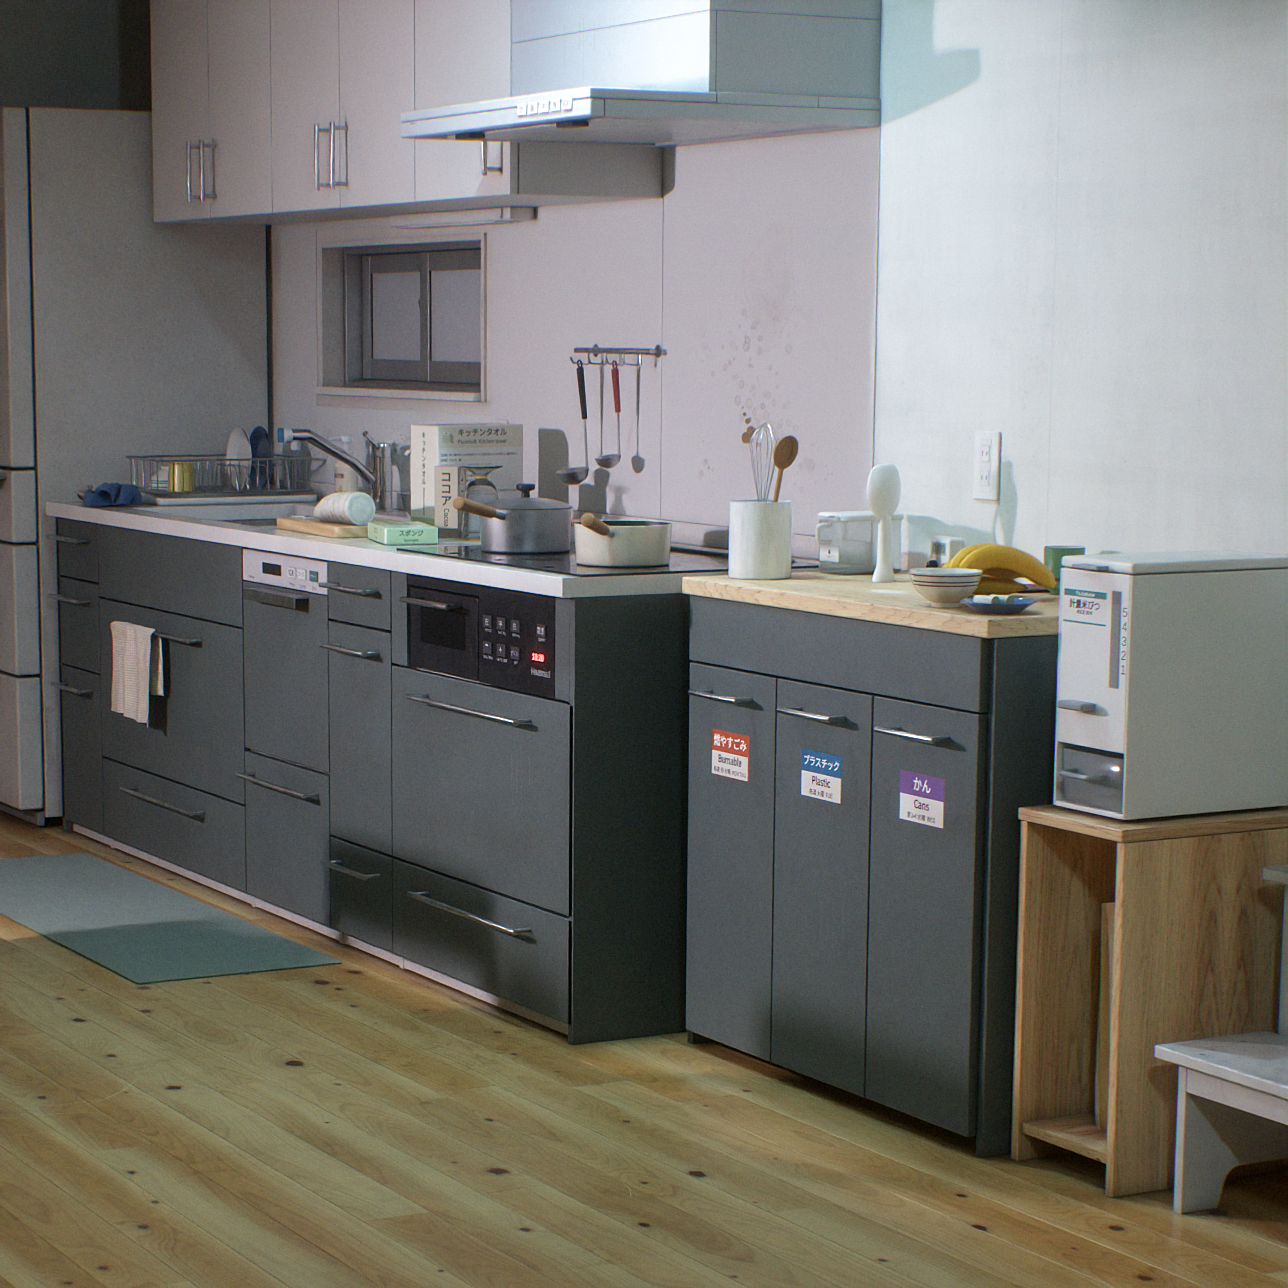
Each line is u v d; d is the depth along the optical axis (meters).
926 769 4.842
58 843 7.733
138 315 7.864
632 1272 4.227
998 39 5.264
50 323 7.758
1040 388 5.235
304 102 6.935
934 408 5.507
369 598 6.182
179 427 7.960
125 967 6.215
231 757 6.882
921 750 4.850
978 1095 4.813
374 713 6.202
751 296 6.004
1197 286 4.865
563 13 5.847
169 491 7.661
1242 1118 4.539
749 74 5.449
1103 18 5.017
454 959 5.966
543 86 5.937
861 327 5.682
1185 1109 4.486
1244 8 4.722
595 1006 5.577
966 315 5.403
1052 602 4.956
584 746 5.487
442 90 6.335
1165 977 4.579
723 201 6.067
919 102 5.477
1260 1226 4.451
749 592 5.253
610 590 5.465
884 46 5.558
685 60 5.475
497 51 6.113
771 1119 5.048
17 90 8.361
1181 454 4.929
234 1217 4.483
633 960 5.601
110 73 8.476
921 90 5.469
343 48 6.735
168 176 7.679
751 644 5.268
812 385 5.839
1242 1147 4.548
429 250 7.338
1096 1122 4.758
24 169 7.669
